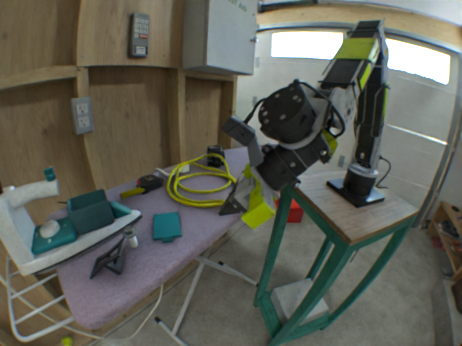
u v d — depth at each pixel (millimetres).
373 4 1046
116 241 299
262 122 200
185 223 372
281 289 811
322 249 828
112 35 413
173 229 342
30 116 349
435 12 675
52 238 217
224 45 647
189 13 570
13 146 321
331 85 239
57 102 414
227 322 829
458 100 858
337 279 1071
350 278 1061
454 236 952
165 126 821
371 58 215
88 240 260
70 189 524
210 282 1084
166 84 750
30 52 277
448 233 1016
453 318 364
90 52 383
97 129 564
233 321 836
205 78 849
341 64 244
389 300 812
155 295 926
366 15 1192
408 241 1309
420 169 1331
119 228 317
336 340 664
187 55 647
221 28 601
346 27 1326
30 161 381
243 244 1432
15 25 193
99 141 583
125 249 286
